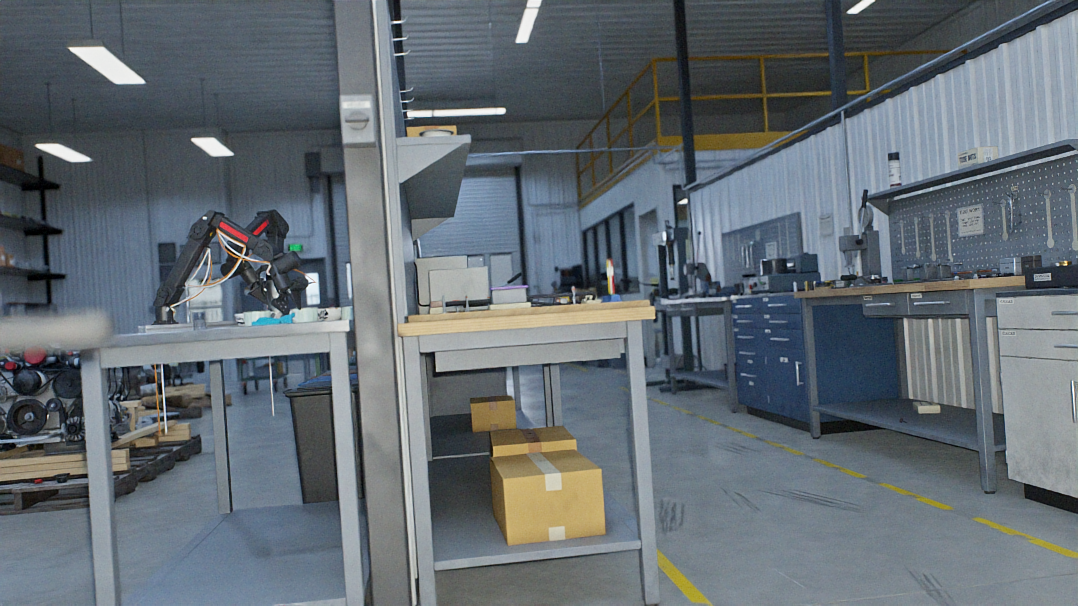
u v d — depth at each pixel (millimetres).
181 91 12524
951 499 3462
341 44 2169
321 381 3938
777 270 5970
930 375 4976
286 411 8922
